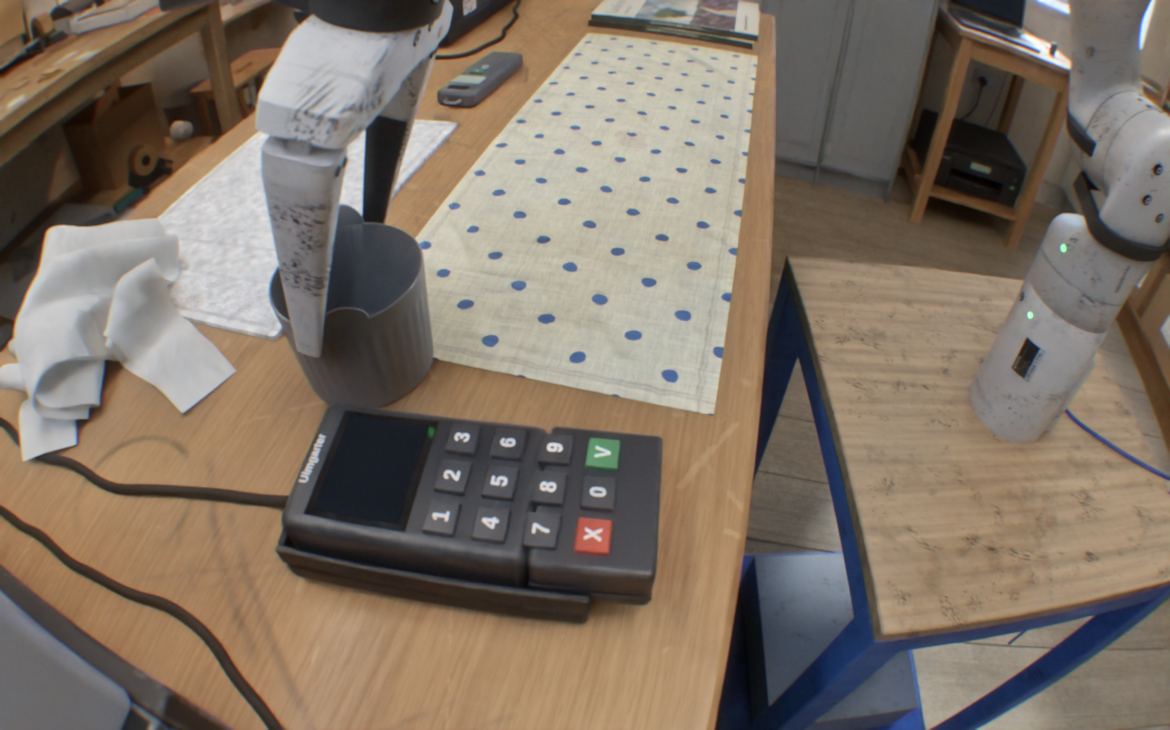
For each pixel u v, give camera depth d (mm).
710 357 407
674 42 844
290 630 273
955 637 428
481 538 261
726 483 343
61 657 120
